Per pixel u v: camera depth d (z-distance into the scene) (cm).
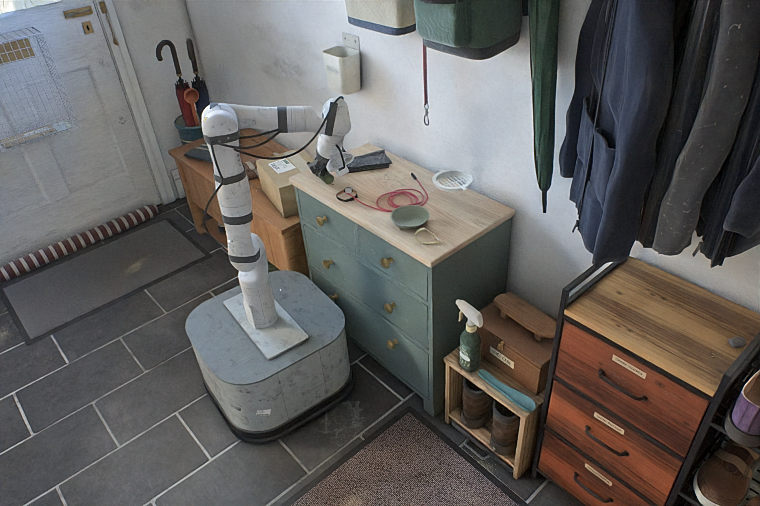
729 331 124.8
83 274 272.0
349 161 173.6
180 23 286.2
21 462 191.3
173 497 177.8
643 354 121.6
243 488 178.9
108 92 277.4
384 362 205.4
